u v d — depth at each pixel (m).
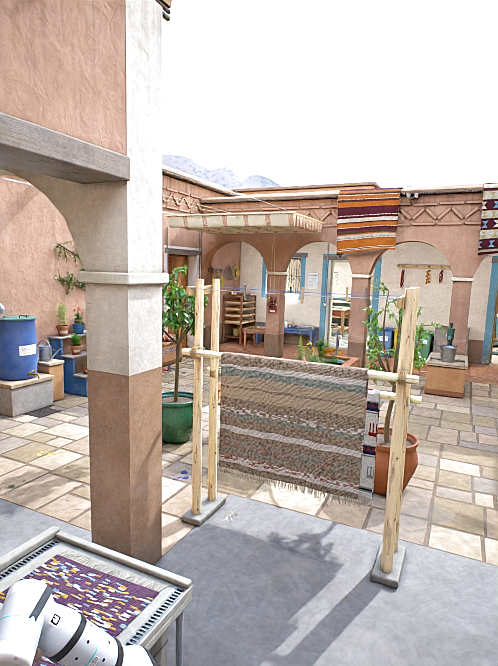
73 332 6.969
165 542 3.080
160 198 2.560
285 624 2.396
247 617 2.437
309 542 3.126
